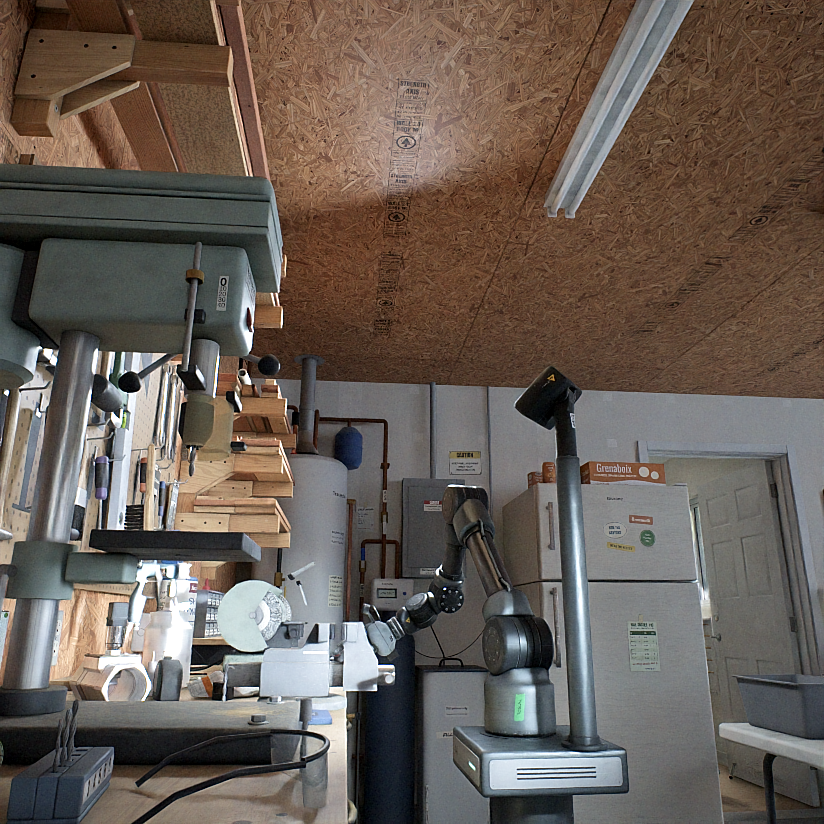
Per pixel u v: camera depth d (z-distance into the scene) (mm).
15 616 781
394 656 1895
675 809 2868
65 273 869
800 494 4199
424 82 1841
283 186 2291
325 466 3443
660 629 3090
